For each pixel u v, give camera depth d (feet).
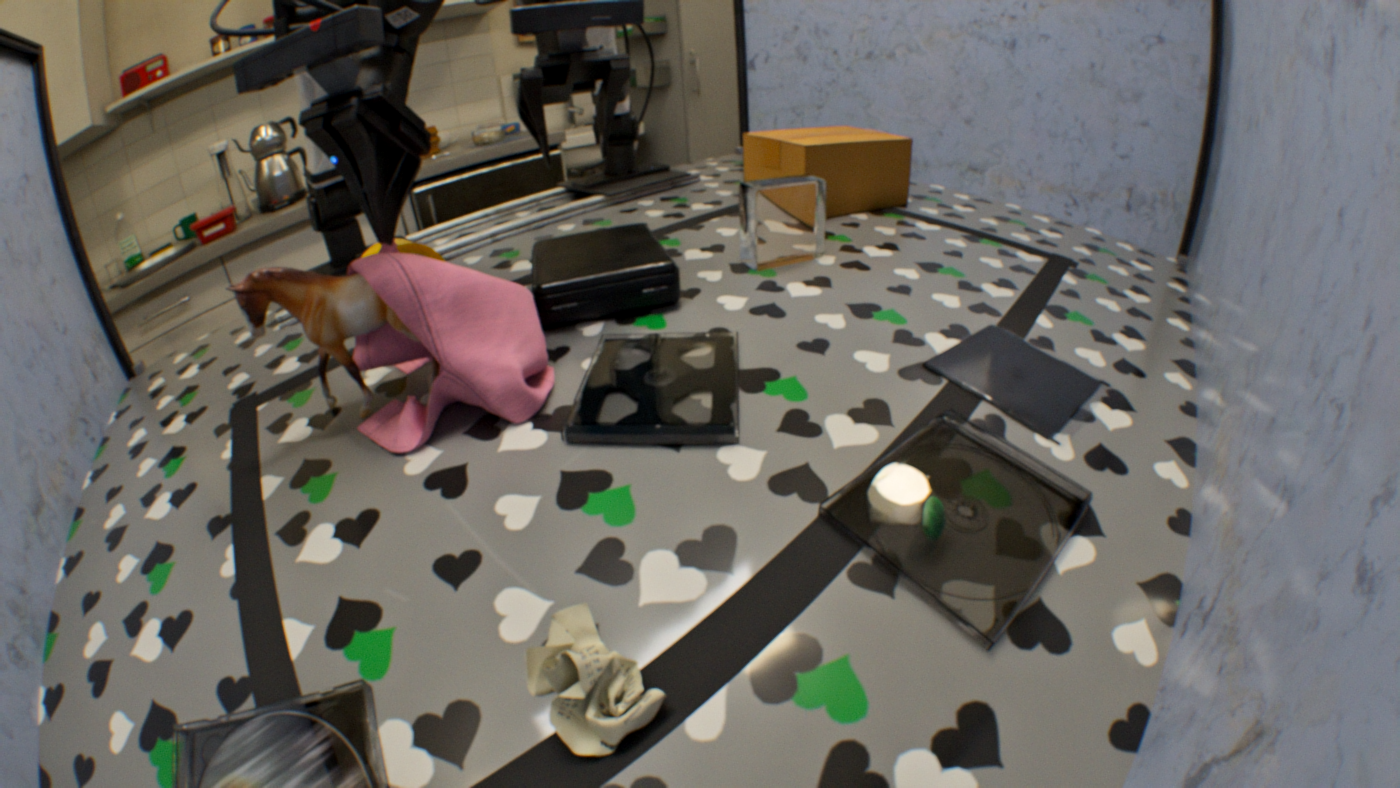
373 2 0.913
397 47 1.069
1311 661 0.176
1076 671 0.587
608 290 1.624
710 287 1.847
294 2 1.252
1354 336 0.263
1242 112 0.957
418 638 0.755
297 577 0.846
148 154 3.602
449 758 0.580
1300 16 0.330
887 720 0.602
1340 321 0.307
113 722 0.445
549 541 0.939
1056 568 0.758
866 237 2.230
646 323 1.647
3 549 0.472
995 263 1.942
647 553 0.906
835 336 1.501
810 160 2.266
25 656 0.396
